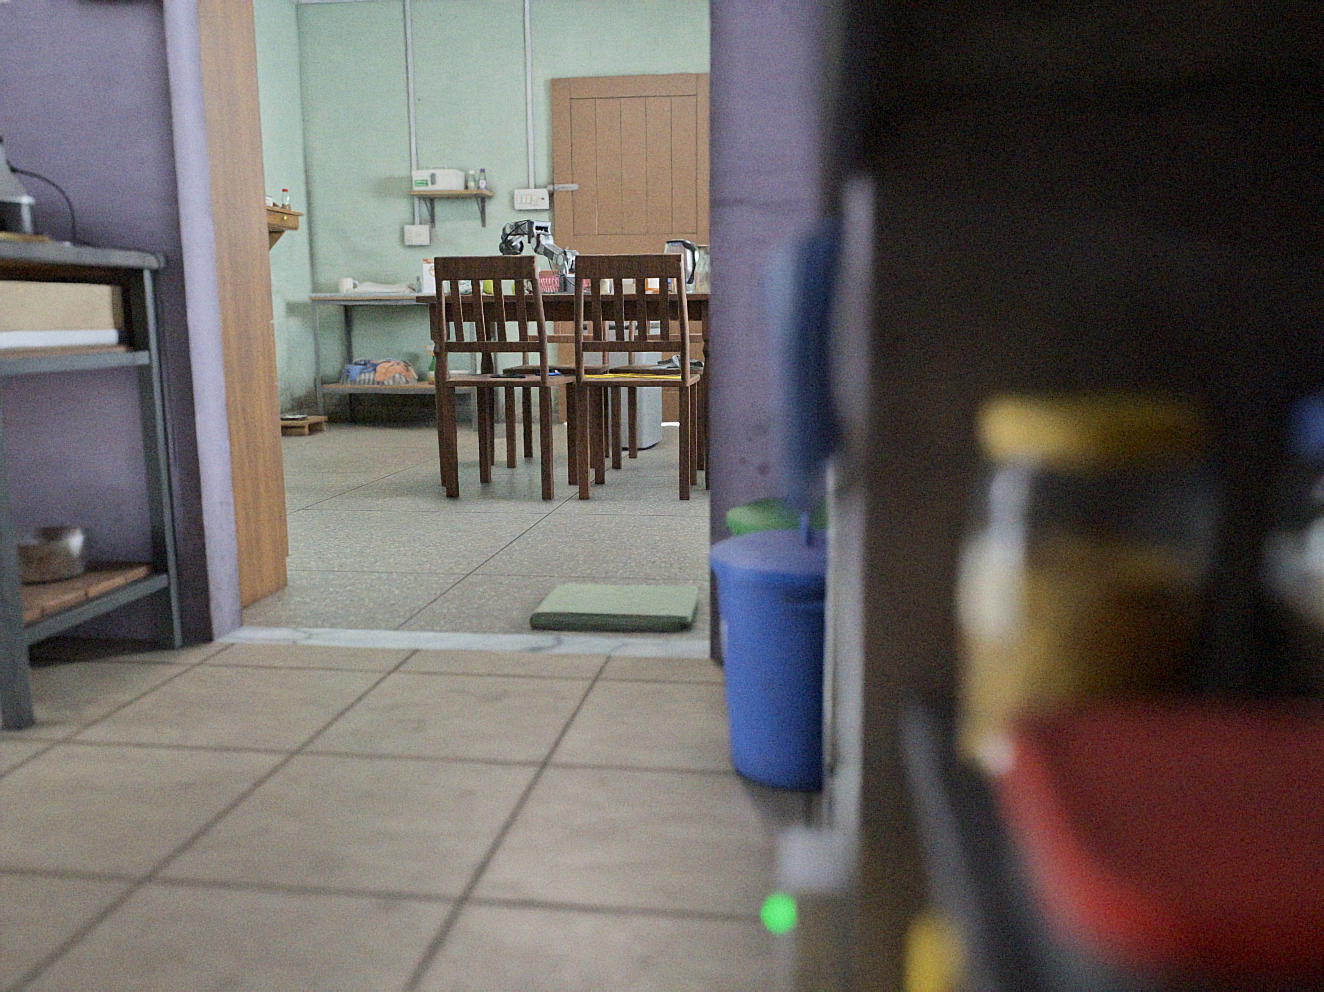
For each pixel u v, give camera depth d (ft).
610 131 21.520
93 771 5.503
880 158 1.854
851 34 0.894
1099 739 1.285
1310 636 1.562
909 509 1.941
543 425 13.227
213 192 8.015
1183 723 1.333
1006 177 1.838
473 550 10.583
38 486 7.663
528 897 4.288
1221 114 1.779
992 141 1.830
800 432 1.966
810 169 6.648
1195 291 1.824
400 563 10.051
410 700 6.484
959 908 1.292
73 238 6.845
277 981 3.758
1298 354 1.819
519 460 17.042
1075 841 1.028
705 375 13.803
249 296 8.545
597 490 14.110
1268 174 1.781
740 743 5.349
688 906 4.215
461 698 6.512
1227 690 1.924
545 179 21.955
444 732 5.984
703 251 14.474
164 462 7.350
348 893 4.326
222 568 7.780
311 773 5.461
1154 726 1.324
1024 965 1.172
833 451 2.207
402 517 12.327
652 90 21.263
